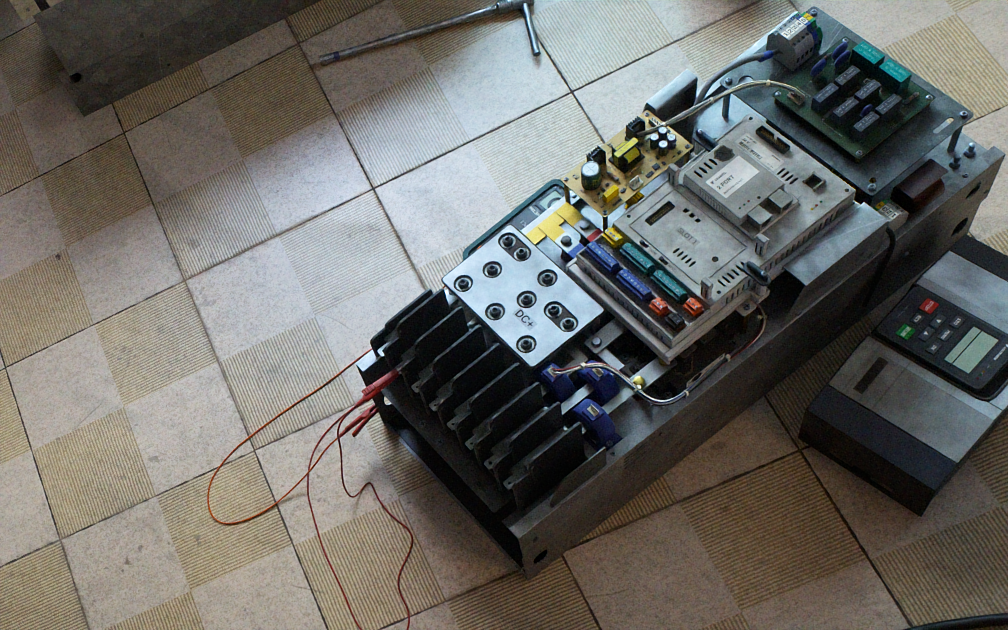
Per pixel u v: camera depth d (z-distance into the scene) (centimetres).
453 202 185.8
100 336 197.2
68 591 183.8
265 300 190.1
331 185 193.4
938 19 172.0
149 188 204.0
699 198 145.5
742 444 160.8
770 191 141.1
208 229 197.7
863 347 148.4
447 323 149.8
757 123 146.6
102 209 205.6
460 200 185.5
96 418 192.3
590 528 161.6
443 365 149.4
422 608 166.5
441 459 172.3
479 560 166.3
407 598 167.6
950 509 150.6
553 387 147.6
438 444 156.2
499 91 189.8
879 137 142.5
